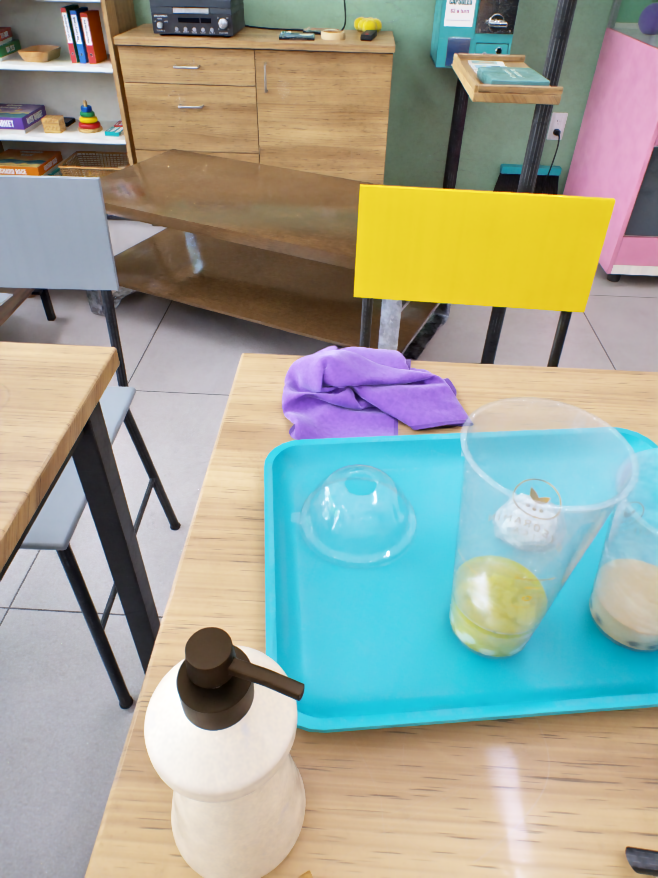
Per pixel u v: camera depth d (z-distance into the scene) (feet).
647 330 7.444
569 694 1.315
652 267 8.106
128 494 5.147
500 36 7.860
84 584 3.163
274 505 1.668
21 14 8.948
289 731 0.869
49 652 4.025
